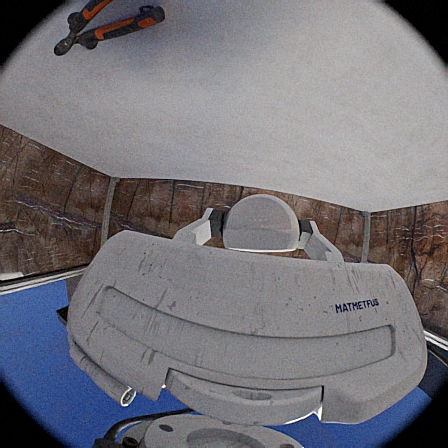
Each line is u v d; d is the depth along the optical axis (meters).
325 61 0.074
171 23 0.051
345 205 0.607
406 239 0.322
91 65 0.070
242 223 0.100
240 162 0.423
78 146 0.294
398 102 0.058
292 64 0.097
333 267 0.057
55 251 0.342
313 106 0.156
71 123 0.179
